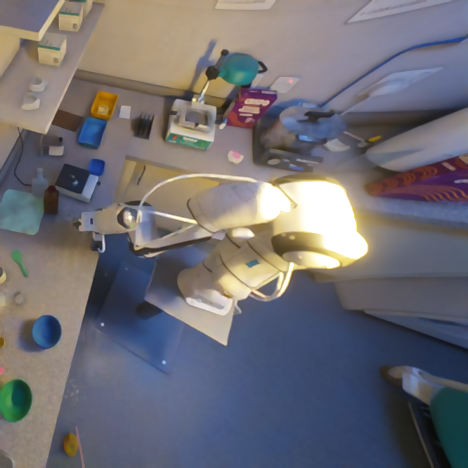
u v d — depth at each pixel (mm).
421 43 1349
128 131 1607
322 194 608
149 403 1687
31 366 1018
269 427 1671
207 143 1461
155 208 1934
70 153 1529
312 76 1451
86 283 1165
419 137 1354
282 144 1404
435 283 1733
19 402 960
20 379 942
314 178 632
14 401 961
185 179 1589
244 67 1343
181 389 1721
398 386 1778
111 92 1780
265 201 604
